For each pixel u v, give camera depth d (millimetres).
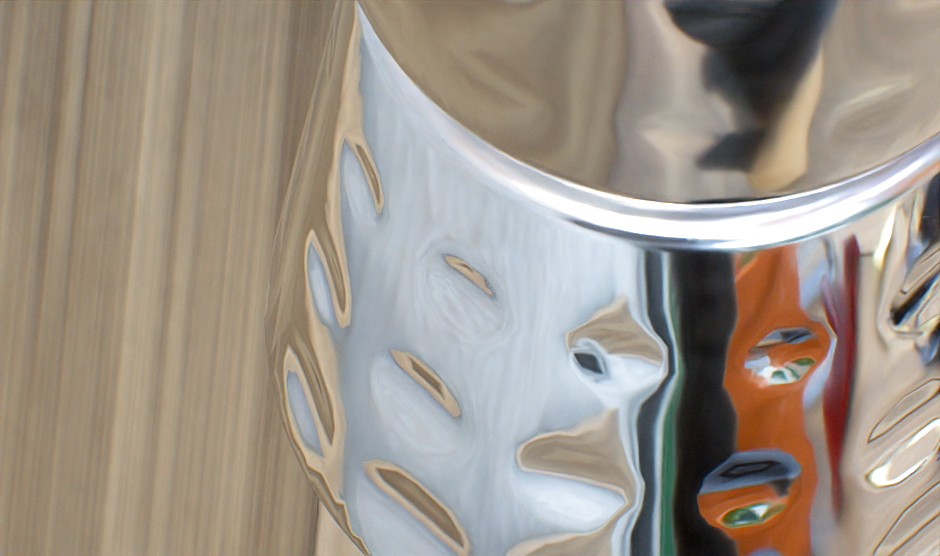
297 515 319
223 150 290
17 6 242
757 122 106
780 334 122
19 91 244
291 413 147
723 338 121
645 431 126
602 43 101
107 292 265
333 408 140
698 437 126
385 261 128
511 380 127
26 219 247
